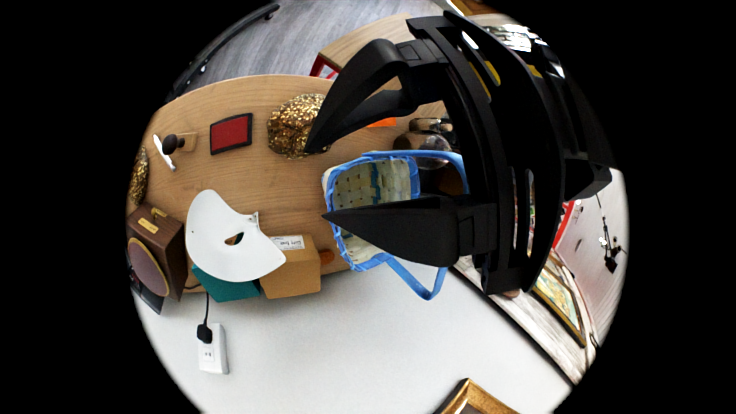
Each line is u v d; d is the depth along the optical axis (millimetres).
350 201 304
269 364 144
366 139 246
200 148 81
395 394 152
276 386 110
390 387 166
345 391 147
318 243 313
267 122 134
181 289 82
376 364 210
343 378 171
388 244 59
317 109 147
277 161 185
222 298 144
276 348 180
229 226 156
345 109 51
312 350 207
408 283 231
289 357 176
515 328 273
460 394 122
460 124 54
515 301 337
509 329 275
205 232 107
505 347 220
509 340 238
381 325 297
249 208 191
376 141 259
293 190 227
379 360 219
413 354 237
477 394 112
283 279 209
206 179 114
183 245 102
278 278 203
